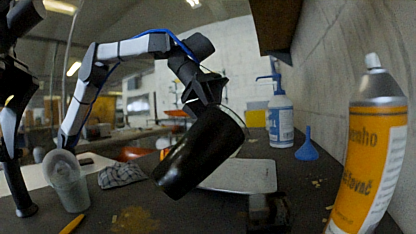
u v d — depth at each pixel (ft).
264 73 8.648
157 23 9.370
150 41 1.068
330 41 0.805
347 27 0.485
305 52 1.592
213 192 0.813
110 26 8.394
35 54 7.303
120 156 7.026
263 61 8.605
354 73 0.562
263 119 4.696
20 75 0.270
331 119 1.038
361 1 0.231
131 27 9.203
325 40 0.896
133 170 1.010
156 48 1.065
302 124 2.255
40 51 7.355
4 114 0.249
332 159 0.861
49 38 6.467
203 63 10.661
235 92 9.669
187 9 8.095
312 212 0.419
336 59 0.787
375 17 0.187
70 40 2.710
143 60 16.847
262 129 3.018
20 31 0.228
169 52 1.088
